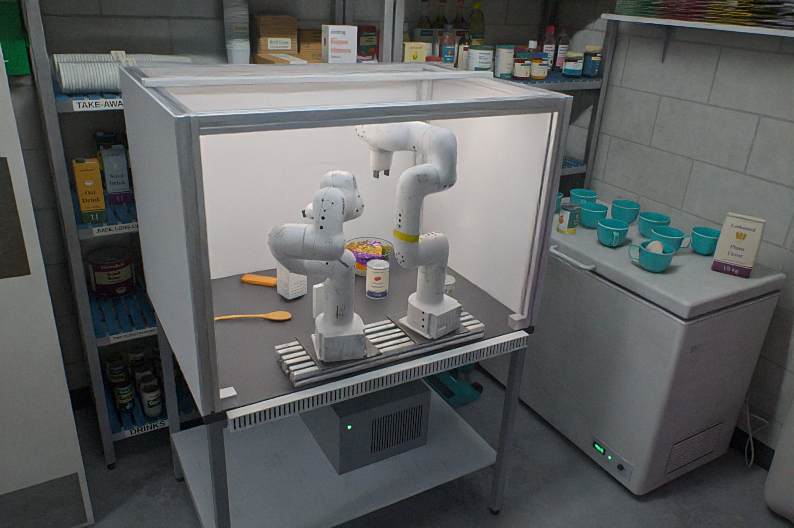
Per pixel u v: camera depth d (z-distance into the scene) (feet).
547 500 7.680
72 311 8.266
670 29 8.548
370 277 6.676
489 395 9.595
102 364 8.749
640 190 9.419
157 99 4.367
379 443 6.967
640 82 9.108
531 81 8.795
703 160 8.454
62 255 7.939
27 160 7.345
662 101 8.846
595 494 7.814
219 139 6.444
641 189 9.401
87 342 7.004
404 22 9.094
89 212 6.553
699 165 8.516
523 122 6.058
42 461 6.399
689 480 8.126
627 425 7.573
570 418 8.436
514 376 6.611
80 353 8.533
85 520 6.905
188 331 4.723
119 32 7.324
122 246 8.274
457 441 7.459
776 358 8.031
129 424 7.724
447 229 7.527
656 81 8.877
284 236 4.515
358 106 4.516
